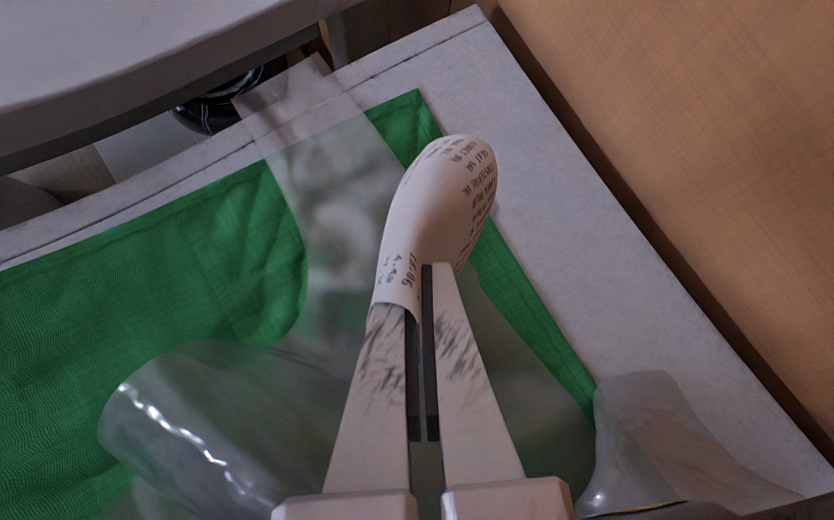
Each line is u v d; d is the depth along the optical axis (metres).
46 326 0.196
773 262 0.298
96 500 0.186
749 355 0.368
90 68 0.219
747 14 0.228
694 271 0.359
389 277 0.096
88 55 0.221
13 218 0.525
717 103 0.266
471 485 0.069
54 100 0.212
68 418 0.190
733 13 0.233
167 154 0.729
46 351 0.194
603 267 0.330
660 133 0.309
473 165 0.146
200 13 0.251
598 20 0.297
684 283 0.376
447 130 0.316
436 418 0.082
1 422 0.183
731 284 0.337
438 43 0.332
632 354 0.318
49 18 0.218
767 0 0.218
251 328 0.231
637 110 0.313
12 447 0.182
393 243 0.106
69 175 0.662
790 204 0.267
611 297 0.325
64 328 0.198
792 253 0.284
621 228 0.343
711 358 0.338
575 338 0.307
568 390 0.293
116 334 0.205
